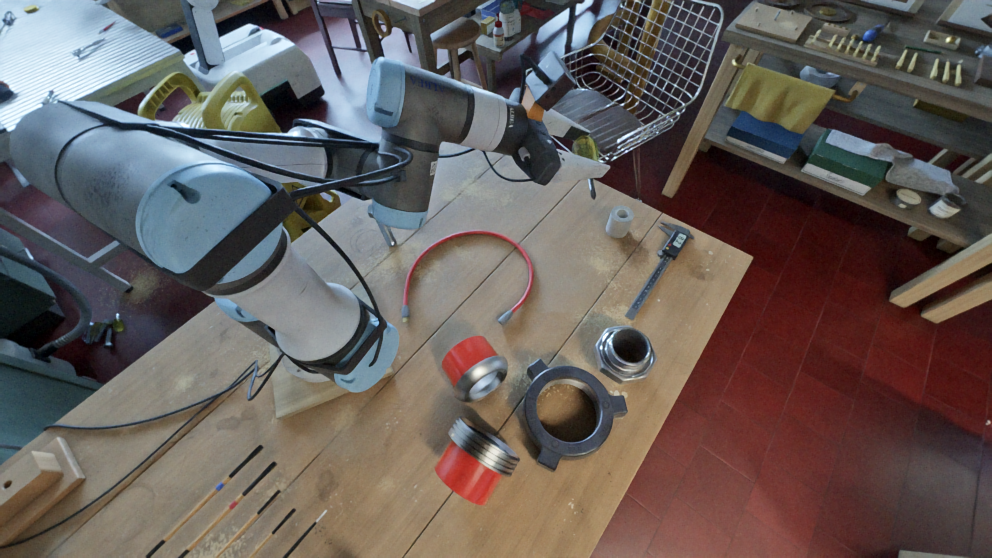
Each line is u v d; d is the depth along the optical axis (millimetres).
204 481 518
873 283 1620
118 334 1612
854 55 1122
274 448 539
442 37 1857
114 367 1531
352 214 778
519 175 823
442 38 1851
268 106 2338
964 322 1509
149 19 2722
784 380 1411
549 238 726
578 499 492
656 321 625
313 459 530
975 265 1290
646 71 1858
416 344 618
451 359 522
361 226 759
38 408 1020
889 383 1391
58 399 1111
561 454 478
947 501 1185
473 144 411
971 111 1023
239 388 588
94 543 482
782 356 1461
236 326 647
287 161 362
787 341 1493
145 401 581
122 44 1481
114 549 478
